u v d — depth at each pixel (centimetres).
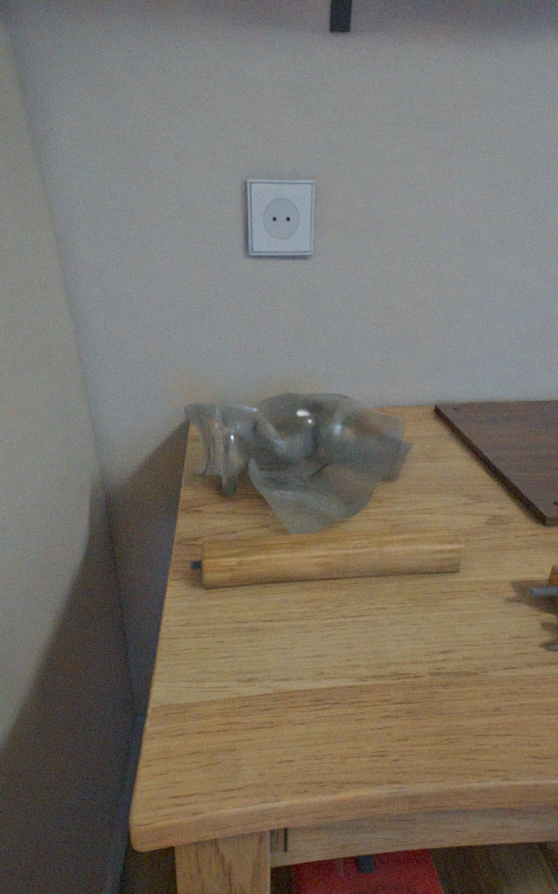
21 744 54.9
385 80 68.0
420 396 87.3
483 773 32.8
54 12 62.2
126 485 88.2
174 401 82.6
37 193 65.3
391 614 43.7
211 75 65.6
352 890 78.0
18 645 53.5
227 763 32.8
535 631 42.7
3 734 50.9
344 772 32.4
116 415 82.5
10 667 51.8
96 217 70.5
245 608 44.1
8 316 53.7
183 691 37.1
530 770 33.1
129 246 72.3
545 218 77.4
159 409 82.9
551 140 73.3
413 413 84.4
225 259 74.3
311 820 31.8
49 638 61.7
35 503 57.9
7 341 53.0
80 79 64.6
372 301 79.4
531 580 48.1
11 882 54.3
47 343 64.1
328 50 66.0
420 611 44.1
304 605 44.4
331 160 70.7
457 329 83.0
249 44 64.9
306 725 34.9
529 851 99.7
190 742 34.0
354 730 34.7
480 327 83.3
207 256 73.9
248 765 32.7
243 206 71.7
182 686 37.5
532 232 78.0
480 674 38.8
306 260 75.6
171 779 32.1
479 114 70.8
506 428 76.1
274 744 33.8
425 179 73.1
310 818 31.7
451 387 87.3
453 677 38.5
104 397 81.0
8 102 59.8
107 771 88.9
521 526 55.7
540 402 85.7
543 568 49.7
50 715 62.5
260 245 73.2
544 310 83.4
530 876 96.7
